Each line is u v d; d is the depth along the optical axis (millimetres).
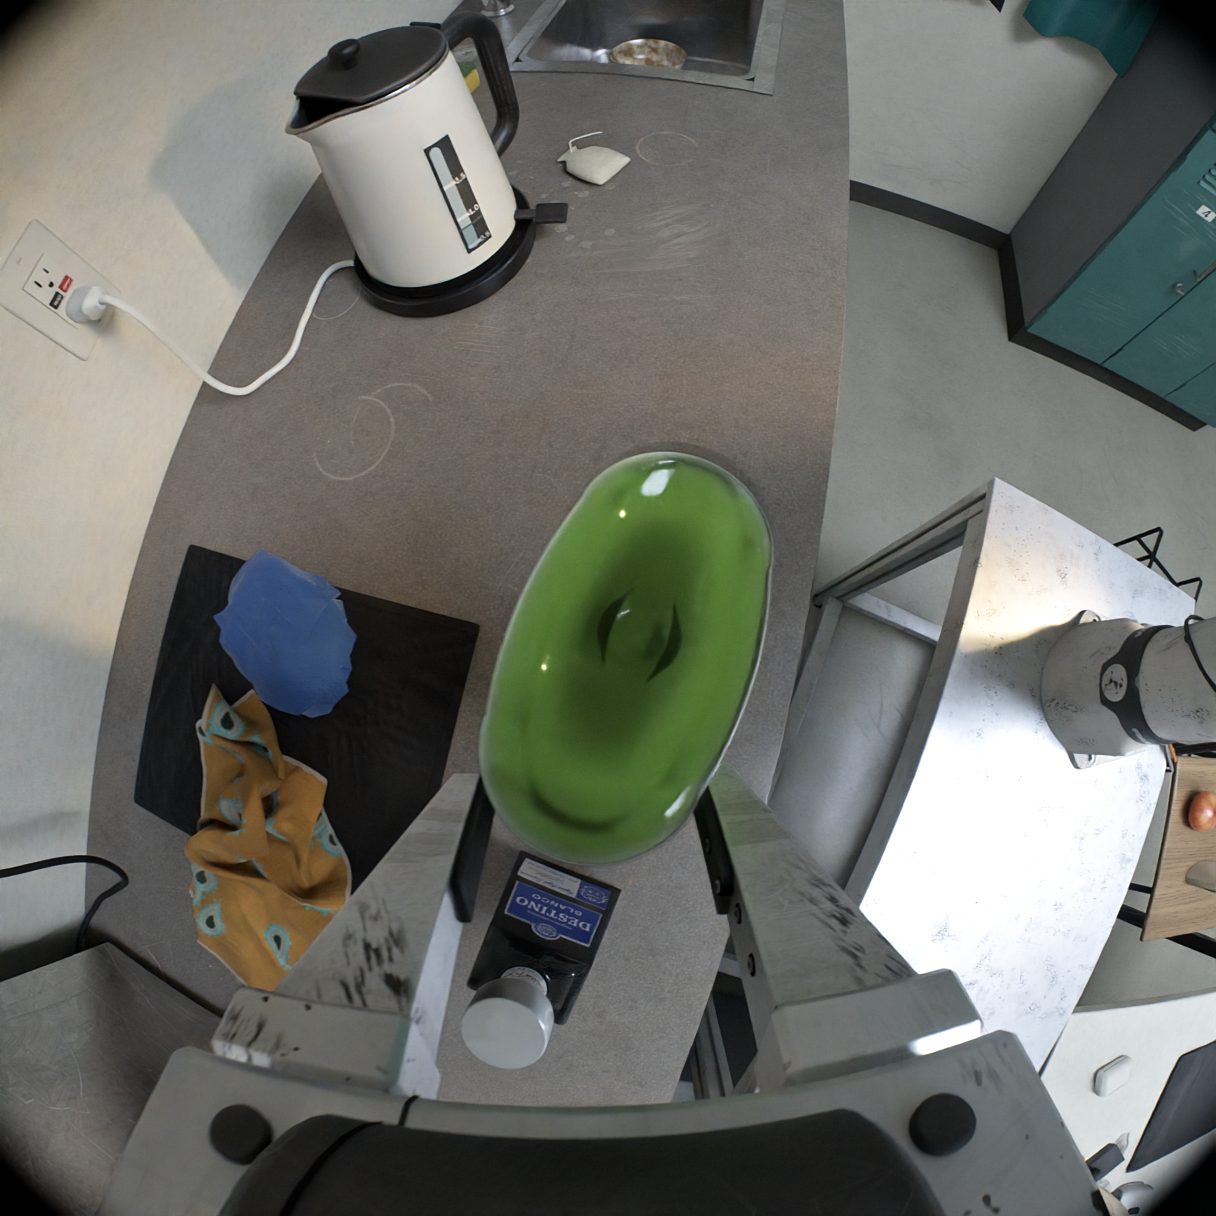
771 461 426
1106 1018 438
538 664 95
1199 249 706
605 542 103
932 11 769
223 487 458
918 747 533
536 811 87
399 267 416
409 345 467
